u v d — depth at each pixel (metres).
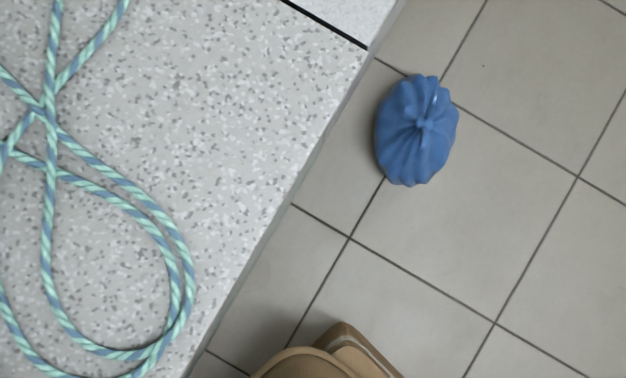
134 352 0.397
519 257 1.282
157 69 0.410
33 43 0.411
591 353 1.276
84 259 0.407
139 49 0.411
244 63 0.410
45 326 0.406
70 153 0.409
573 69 1.293
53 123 0.397
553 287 1.280
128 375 0.399
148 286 0.406
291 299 1.281
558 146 1.289
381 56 1.296
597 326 1.277
